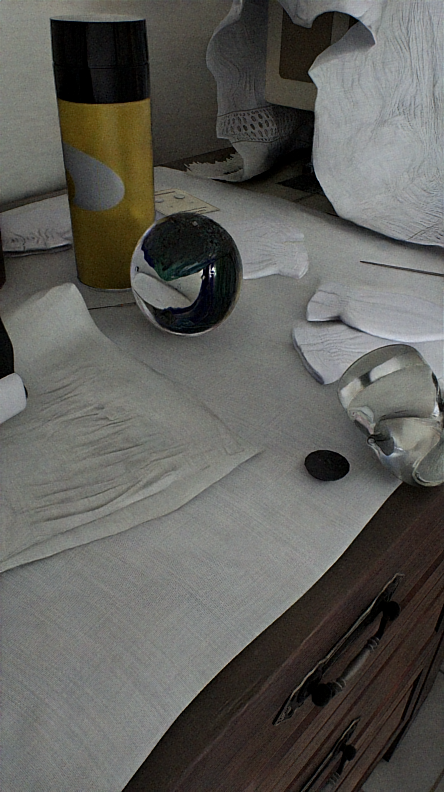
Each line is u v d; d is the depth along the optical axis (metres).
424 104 0.655
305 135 0.811
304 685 0.341
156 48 0.832
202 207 0.645
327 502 0.300
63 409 0.353
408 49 0.612
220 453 0.322
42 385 0.369
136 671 0.226
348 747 0.497
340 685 0.364
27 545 0.268
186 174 0.736
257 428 0.347
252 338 0.428
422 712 0.980
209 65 0.640
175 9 0.828
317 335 0.417
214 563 0.268
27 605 0.249
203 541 0.278
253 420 0.353
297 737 0.391
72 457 0.318
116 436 0.333
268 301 0.475
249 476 0.314
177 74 0.875
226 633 0.240
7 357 0.316
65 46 0.387
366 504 0.299
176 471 0.309
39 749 0.203
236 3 0.609
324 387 0.381
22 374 0.377
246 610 0.249
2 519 0.281
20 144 0.746
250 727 0.230
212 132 0.971
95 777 0.196
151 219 0.467
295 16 0.582
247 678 0.228
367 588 0.274
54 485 0.301
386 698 0.605
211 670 0.228
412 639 0.565
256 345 0.421
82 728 0.209
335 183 0.618
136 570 0.265
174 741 0.209
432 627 0.628
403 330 0.423
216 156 0.825
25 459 0.315
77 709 0.215
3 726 0.209
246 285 0.496
